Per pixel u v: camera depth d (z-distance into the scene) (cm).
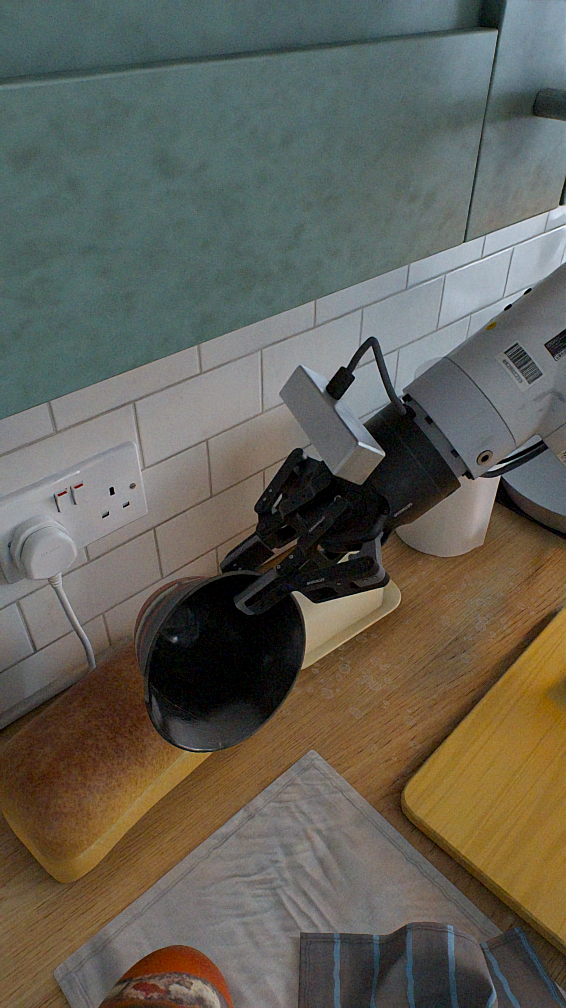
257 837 58.9
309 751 65.3
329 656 74.1
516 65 23.5
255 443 74.2
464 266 85.3
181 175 16.9
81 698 56.0
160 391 61.6
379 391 85.8
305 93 18.2
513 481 96.6
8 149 13.9
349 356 78.1
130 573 70.5
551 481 96.6
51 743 52.6
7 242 14.8
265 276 20.3
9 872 56.9
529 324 41.7
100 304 17.1
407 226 23.7
